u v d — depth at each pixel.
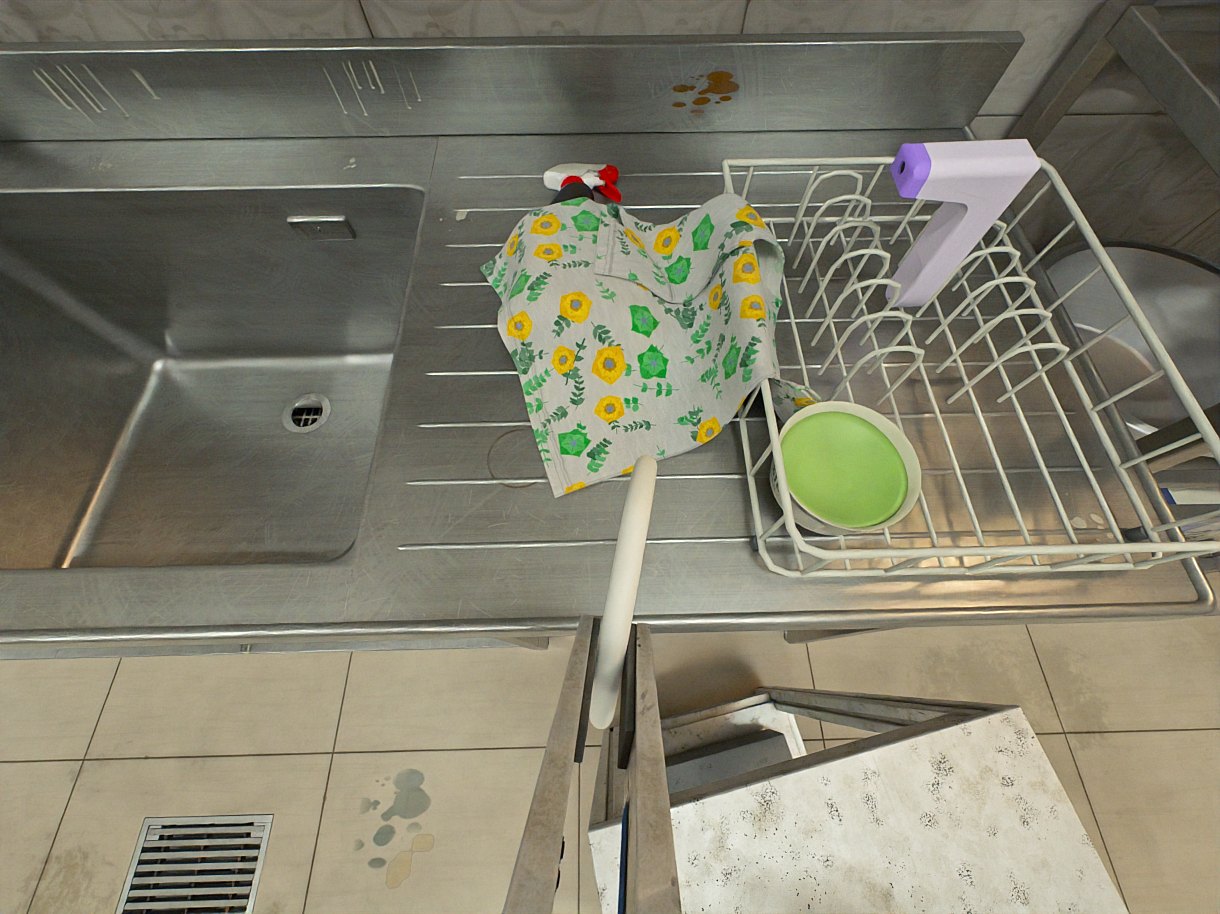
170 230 0.654
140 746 1.133
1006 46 0.563
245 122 0.620
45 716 1.158
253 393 0.887
